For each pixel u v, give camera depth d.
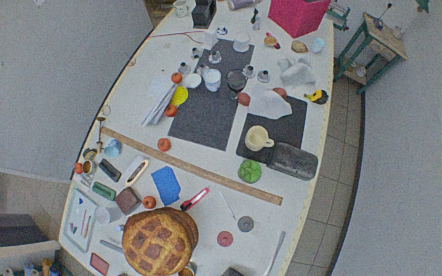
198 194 0.712
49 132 1.084
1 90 0.485
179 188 0.725
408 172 0.847
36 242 1.088
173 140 0.789
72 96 1.248
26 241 0.937
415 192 0.726
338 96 1.800
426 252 0.448
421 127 0.787
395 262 0.649
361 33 1.346
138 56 0.928
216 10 1.017
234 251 0.666
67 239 0.643
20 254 0.681
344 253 1.223
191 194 0.728
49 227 1.370
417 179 0.740
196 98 0.838
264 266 0.646
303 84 0.868
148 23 1.854
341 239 1.362
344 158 1.613
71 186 0.723
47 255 1.083
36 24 0.568
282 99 0.757
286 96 0.800
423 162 0.717
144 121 0.726
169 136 0.794
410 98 0.938
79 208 0.688
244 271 0.641
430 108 0.702
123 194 0.653
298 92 0.854
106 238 0.664
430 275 0.333
